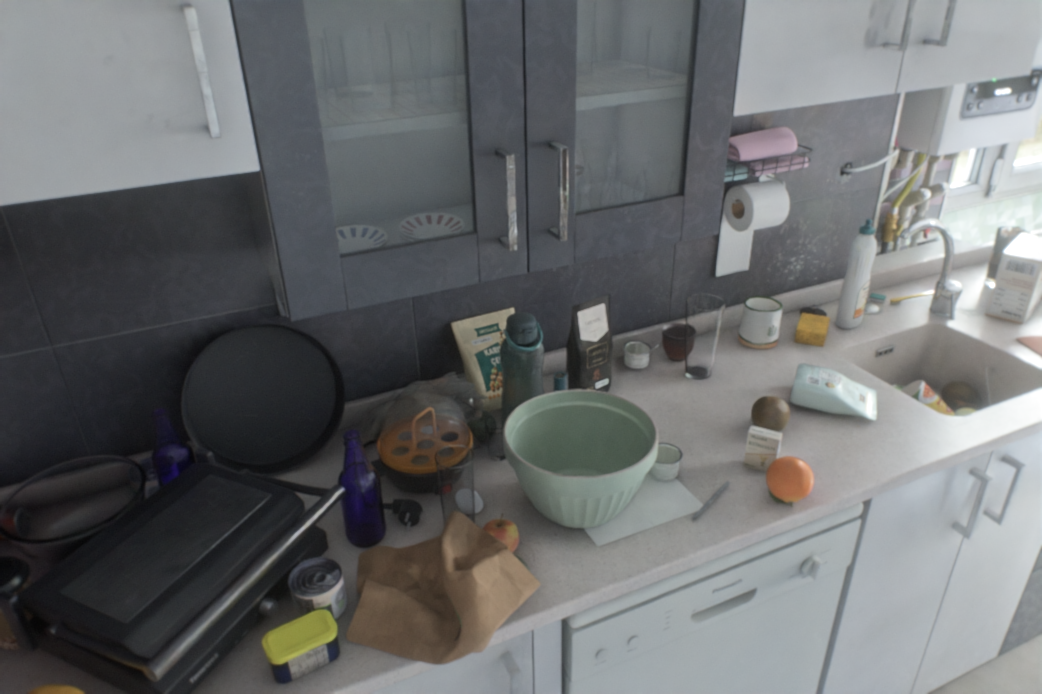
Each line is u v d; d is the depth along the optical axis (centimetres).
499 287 156.8
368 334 148.8
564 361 169.8
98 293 125.0
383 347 151.4
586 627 119.4
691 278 177.7
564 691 128.0
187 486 119.9
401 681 107.8
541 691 122.6
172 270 128.3
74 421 132.3
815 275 194.9
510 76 104.8
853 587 150.7
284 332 140.7
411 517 126.8
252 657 105.5
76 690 95.0
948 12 128.0
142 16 84.2
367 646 106.7
